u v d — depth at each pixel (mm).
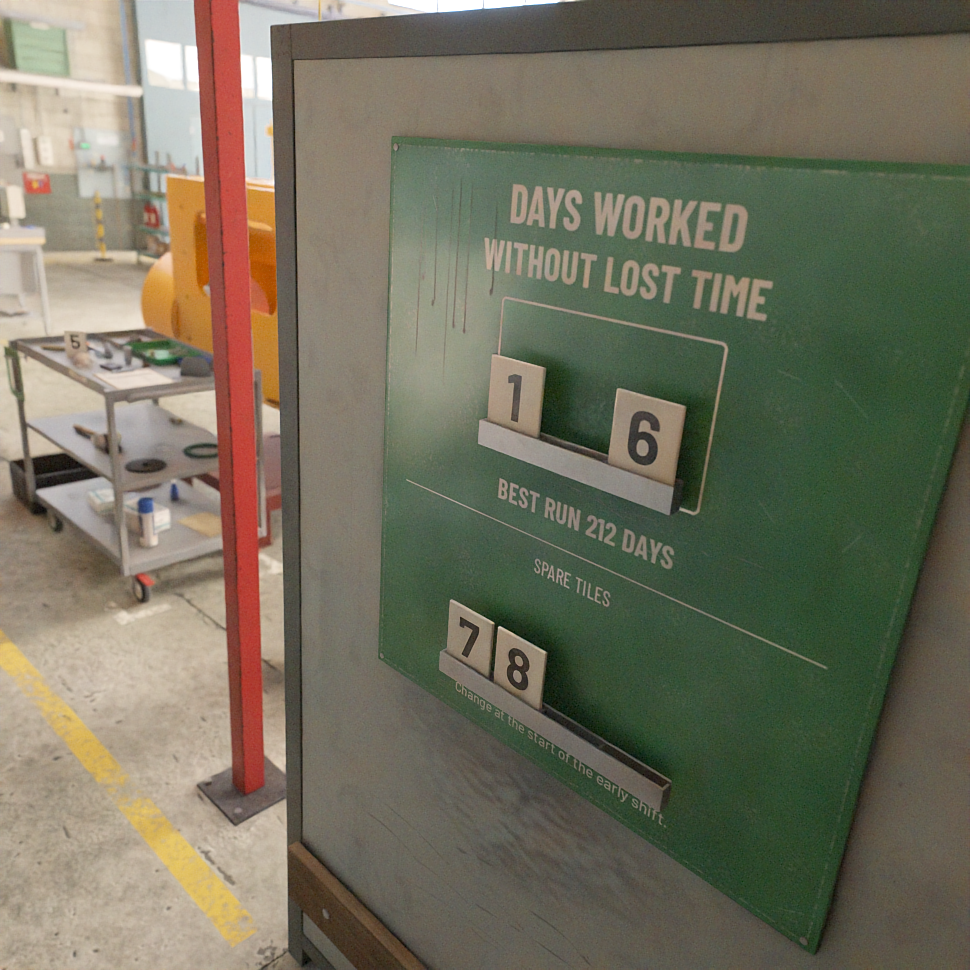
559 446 1059
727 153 873
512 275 1087
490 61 1061
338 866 1798
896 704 873
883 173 759
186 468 3493
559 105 1003
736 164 851
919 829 885
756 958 1070
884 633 847
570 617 1144
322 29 1263
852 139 788
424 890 1581
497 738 1310
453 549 1286
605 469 996
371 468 1418
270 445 4693
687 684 1031
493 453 1181
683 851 1093
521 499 1161
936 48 728
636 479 967
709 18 854
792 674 928
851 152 791
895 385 790
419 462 1298
